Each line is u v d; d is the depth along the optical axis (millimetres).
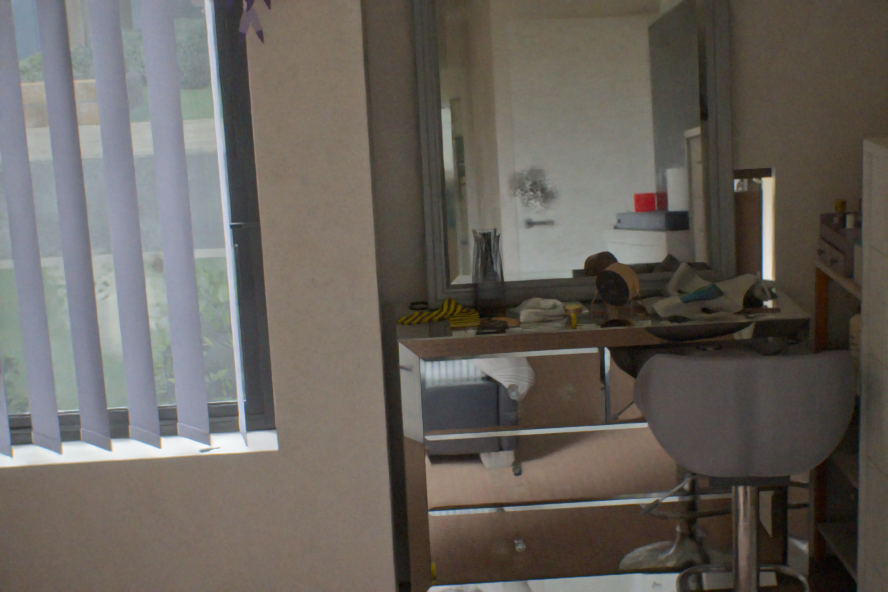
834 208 4112
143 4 3393
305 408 3526
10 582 3589
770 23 3993
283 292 3461
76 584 3598
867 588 3469
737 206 4155
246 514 3577
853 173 4093
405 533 4267
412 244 4082
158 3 3351
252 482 3560
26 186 3408
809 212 4112
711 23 3915
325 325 3483
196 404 3554
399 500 4244
